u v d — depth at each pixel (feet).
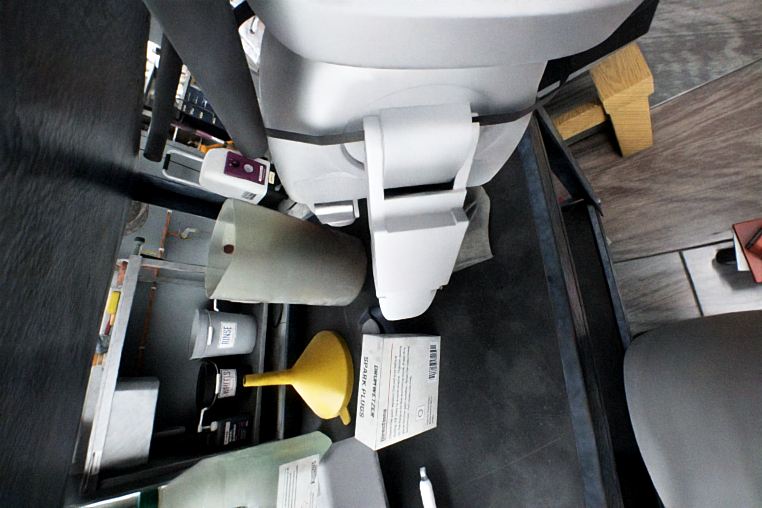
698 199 1.715
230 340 5.375
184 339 5.925
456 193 0.235
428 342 0.967
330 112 0.172
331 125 0.185
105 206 0.724
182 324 5.965
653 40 2.023
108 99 0.506
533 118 0.882
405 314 0.427
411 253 0.265
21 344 0.354
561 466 0.672
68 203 0.427
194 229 6.021
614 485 0.580
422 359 0.938
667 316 1.737
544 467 0.699
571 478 0.651
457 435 0.897
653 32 2.029
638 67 1.370
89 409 4.633
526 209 0.862
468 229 0.951
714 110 1.715
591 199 1.531
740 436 0.175
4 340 0.303
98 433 3.623
